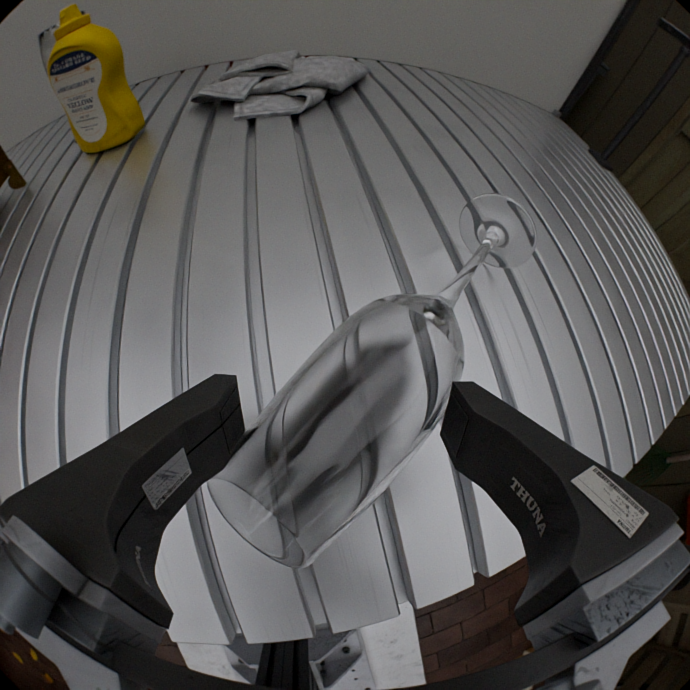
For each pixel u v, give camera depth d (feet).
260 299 0.557
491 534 0.417
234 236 0.557
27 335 0.397
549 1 0.566
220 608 0.319
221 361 0.463
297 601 0.339
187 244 0.580
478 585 2.235
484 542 0.411
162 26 0.634
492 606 2.137
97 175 0.589
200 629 0.285
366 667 0.759
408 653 0.828
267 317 0.504
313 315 0.518
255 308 0.549
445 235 0.666
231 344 0.476
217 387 0.282
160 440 0.194
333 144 0.728
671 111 1.051
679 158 1.324
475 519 0.432
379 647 0.836
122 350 0.437
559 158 1.073
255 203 0.648
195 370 0.450
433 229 0.646
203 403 0.251
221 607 0.324
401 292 0.565
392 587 0.368
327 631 0.810
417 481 0.440
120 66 0.408
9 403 0.334
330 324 0.517
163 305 0.481
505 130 1.063
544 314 0.613
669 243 1.940
